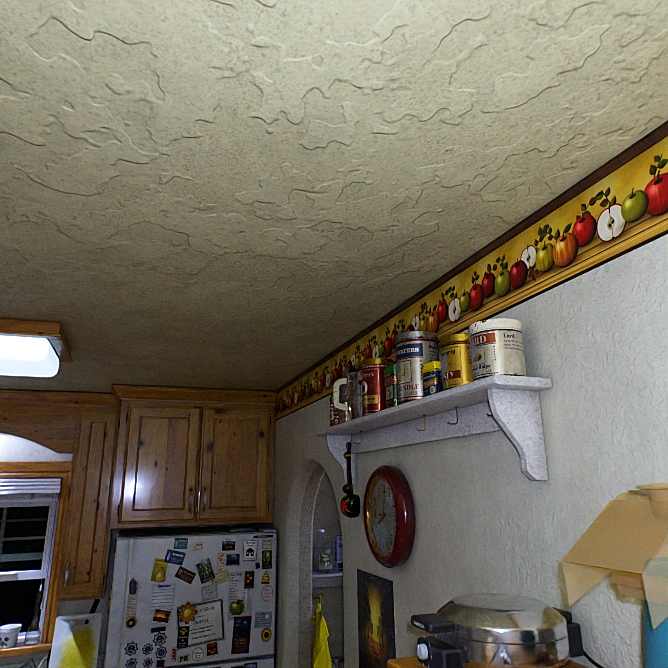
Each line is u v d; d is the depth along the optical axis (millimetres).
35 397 3150
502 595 1010
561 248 1106
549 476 1090
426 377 1378
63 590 2982
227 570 2863
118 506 2898
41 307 1745
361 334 2053
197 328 1987
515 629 873
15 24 696
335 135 909
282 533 2935
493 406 1098
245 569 2894
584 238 1050
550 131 908
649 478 883
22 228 1223
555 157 979
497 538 1228
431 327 1578
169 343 2187
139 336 2083
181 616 2749
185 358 2440
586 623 982
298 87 801
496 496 1242
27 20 690
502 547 1210
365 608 1858
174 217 1176
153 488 2969
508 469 1209
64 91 808
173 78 782
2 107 842
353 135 909
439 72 776
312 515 2936
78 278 1510
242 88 802
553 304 1115
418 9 675
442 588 1425
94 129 891
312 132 901
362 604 1884
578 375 1038
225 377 2866
